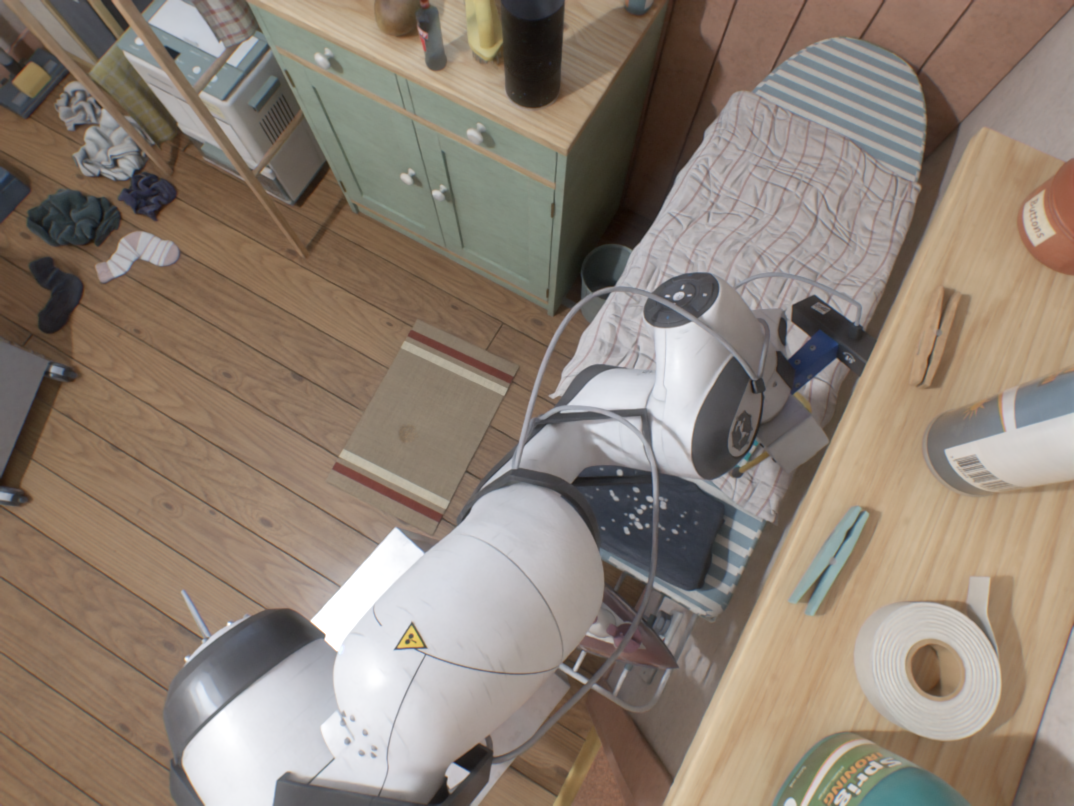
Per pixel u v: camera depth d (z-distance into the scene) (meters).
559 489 0.456
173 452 1.893
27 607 1.782
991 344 0.444
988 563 0.406
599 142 1.395
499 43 1.147
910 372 0.439
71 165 2.152
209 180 2.133
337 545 1.819
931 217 1.112
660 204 1.976
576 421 0.596
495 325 1.990
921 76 1.204
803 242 1.048
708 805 0.372
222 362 1.966
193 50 1.626
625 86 1.354
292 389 1.941
